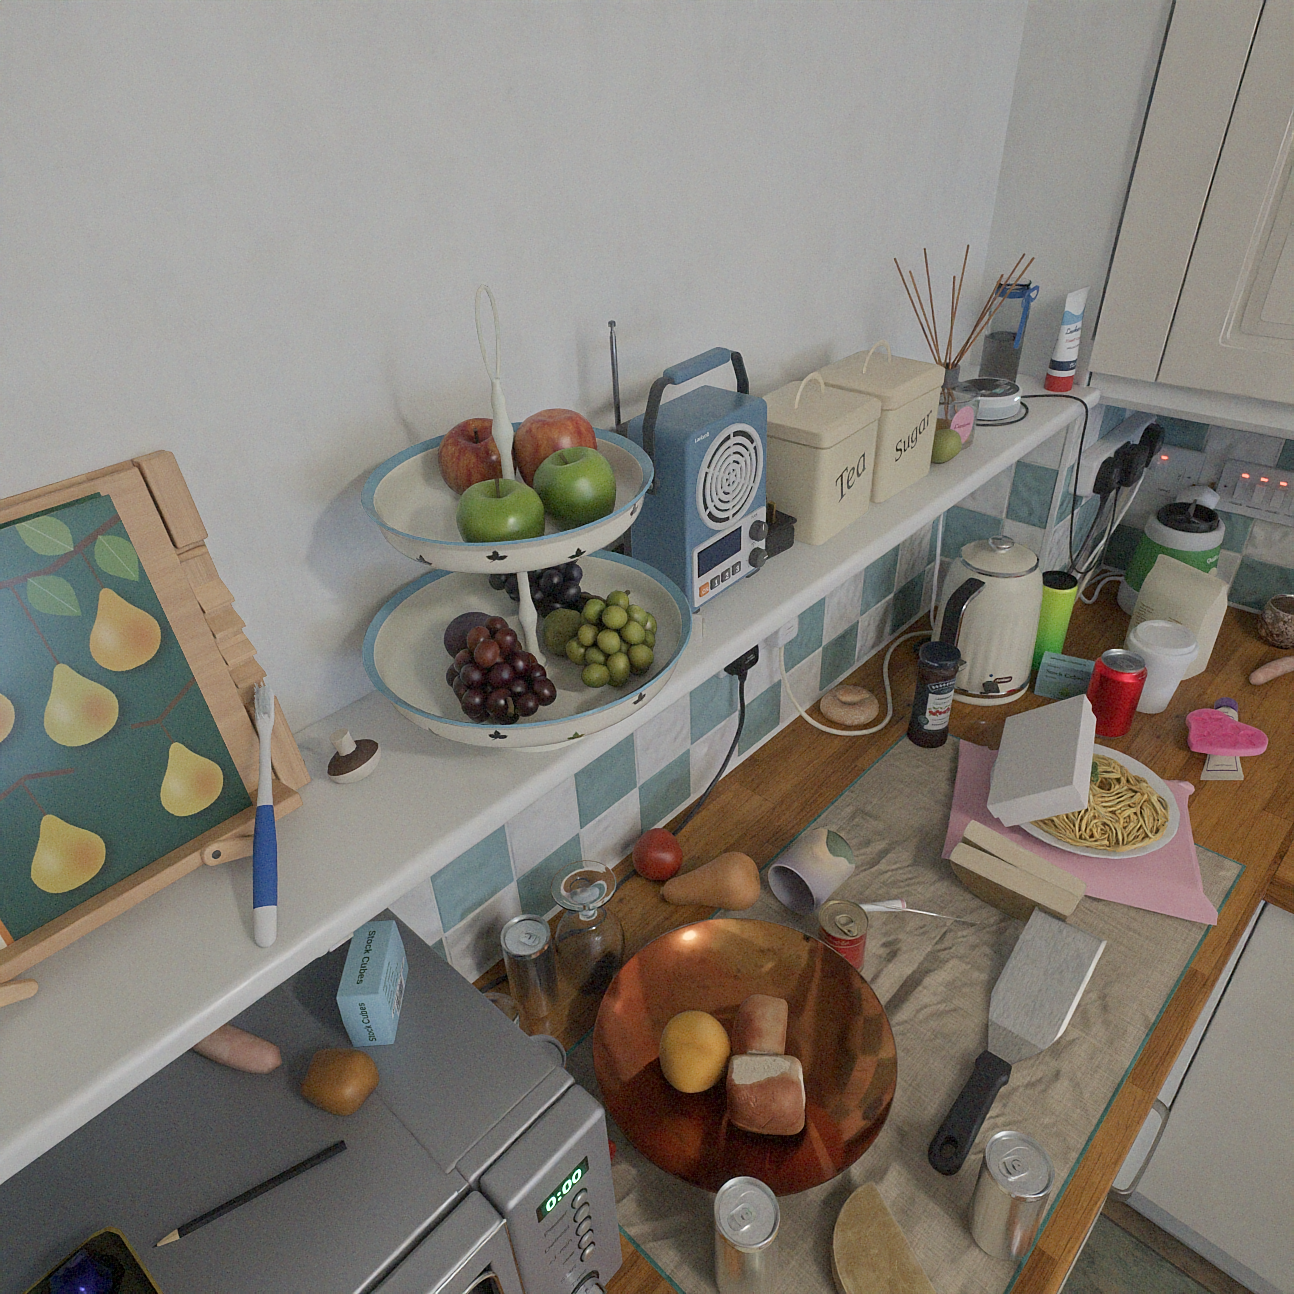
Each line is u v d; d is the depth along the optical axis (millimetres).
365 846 685
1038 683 1455
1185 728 1387
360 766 721
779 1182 853
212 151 596
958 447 1145
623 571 838
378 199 683
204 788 660
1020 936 1055
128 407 613
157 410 626
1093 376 1355
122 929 635
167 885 637
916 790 1307
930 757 1361
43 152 536
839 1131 898
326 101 634
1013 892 1079
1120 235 1235
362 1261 619
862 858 1210
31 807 588
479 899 1051
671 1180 897
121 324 593
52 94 530
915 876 1182
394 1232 632
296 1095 714
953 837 1207
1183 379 1257
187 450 649
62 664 584
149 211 583
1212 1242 1524
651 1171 904
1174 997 1031
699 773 1308
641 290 904
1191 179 1159
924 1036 1004
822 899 1113
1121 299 1266
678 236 914
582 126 789
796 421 961
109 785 617
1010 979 1032
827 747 1391
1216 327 1207
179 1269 622
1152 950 1079
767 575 972
